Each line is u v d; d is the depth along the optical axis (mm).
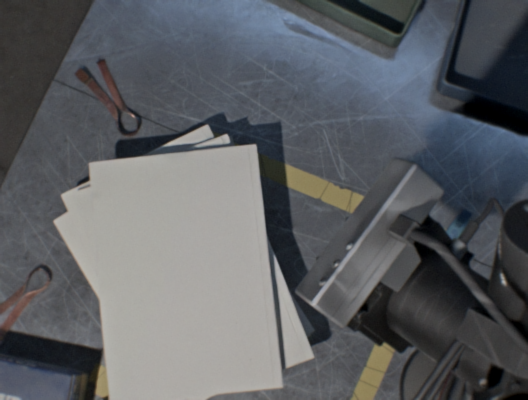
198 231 711
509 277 391
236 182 718
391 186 423
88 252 730
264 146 778
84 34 799
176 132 781
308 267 758
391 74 789
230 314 699
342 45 794
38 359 746
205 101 786
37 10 1865
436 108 783
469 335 417
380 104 784
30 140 781
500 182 770
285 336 706
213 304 701
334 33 796
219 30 798
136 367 692
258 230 711
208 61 793
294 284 756
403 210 421
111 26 800
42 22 1859
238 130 781
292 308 710
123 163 722
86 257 740
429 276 466
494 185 770
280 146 778
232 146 767
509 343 386
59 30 1855
